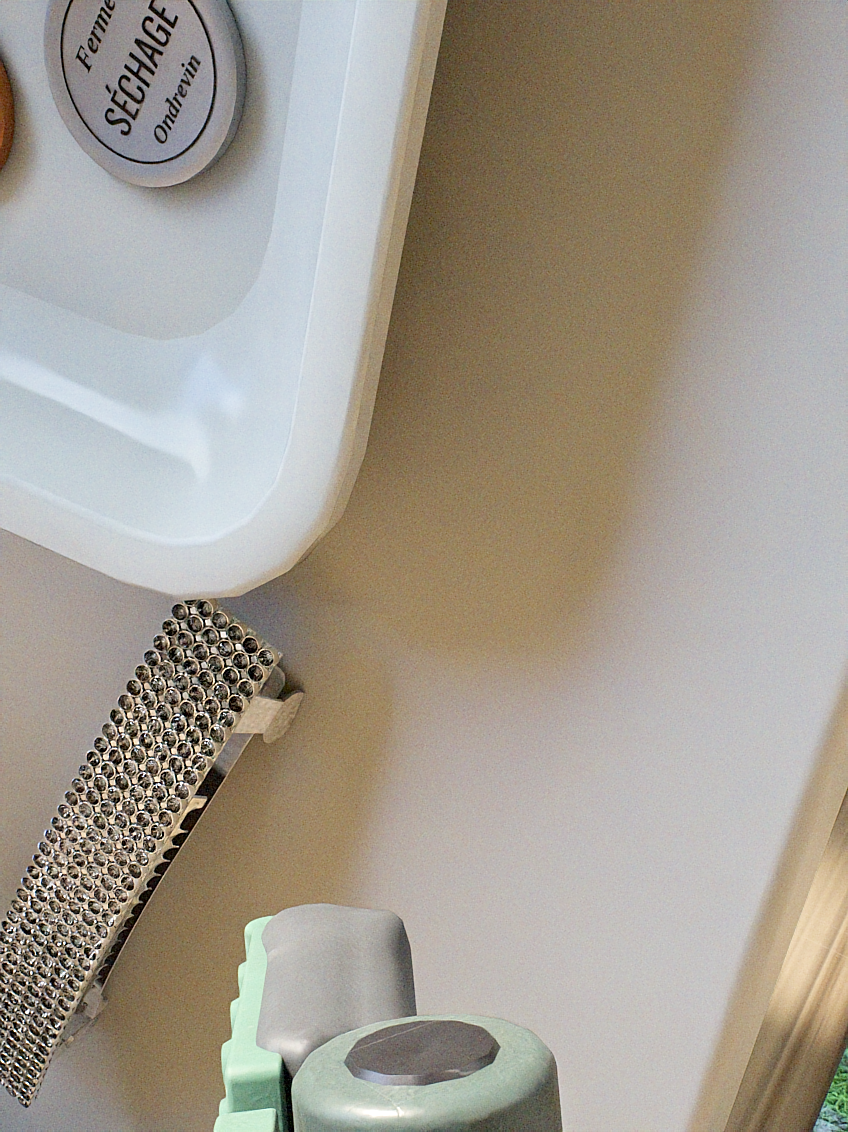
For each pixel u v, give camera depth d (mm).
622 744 177
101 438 183
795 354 153
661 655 171
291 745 199
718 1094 189
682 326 158
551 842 186
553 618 175
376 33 140
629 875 182
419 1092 93
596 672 175
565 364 165
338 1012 109
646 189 155
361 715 192
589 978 190
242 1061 103
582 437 166
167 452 180
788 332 153
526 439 170
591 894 186
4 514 180
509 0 155
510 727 183
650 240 156
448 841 193
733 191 151
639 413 163
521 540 174
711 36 147
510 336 166
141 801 194
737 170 150
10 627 215
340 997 112
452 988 200
